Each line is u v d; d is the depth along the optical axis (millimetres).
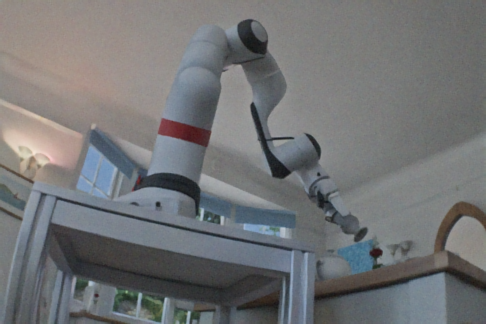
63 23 2595
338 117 3446
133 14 2544
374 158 3998
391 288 613
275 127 3683
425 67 2722
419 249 3673
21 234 417
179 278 796
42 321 2336
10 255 2485
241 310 938
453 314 514
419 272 555
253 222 4575
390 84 2967
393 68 2799
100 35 2734
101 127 3438
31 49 2840
